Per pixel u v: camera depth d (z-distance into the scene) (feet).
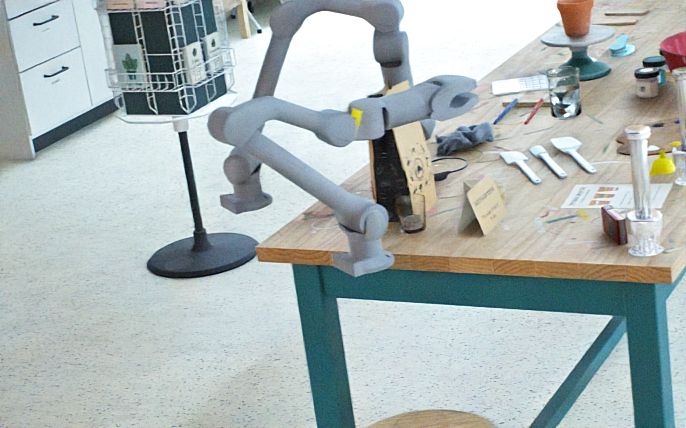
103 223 20.135
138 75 17.356
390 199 11.018
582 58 14.017
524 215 10.860
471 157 12.267
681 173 10.973
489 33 27.092
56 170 22.757
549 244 10.281
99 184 21.795
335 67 26.313
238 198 11.827
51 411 14.947
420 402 14.043
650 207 9.814
